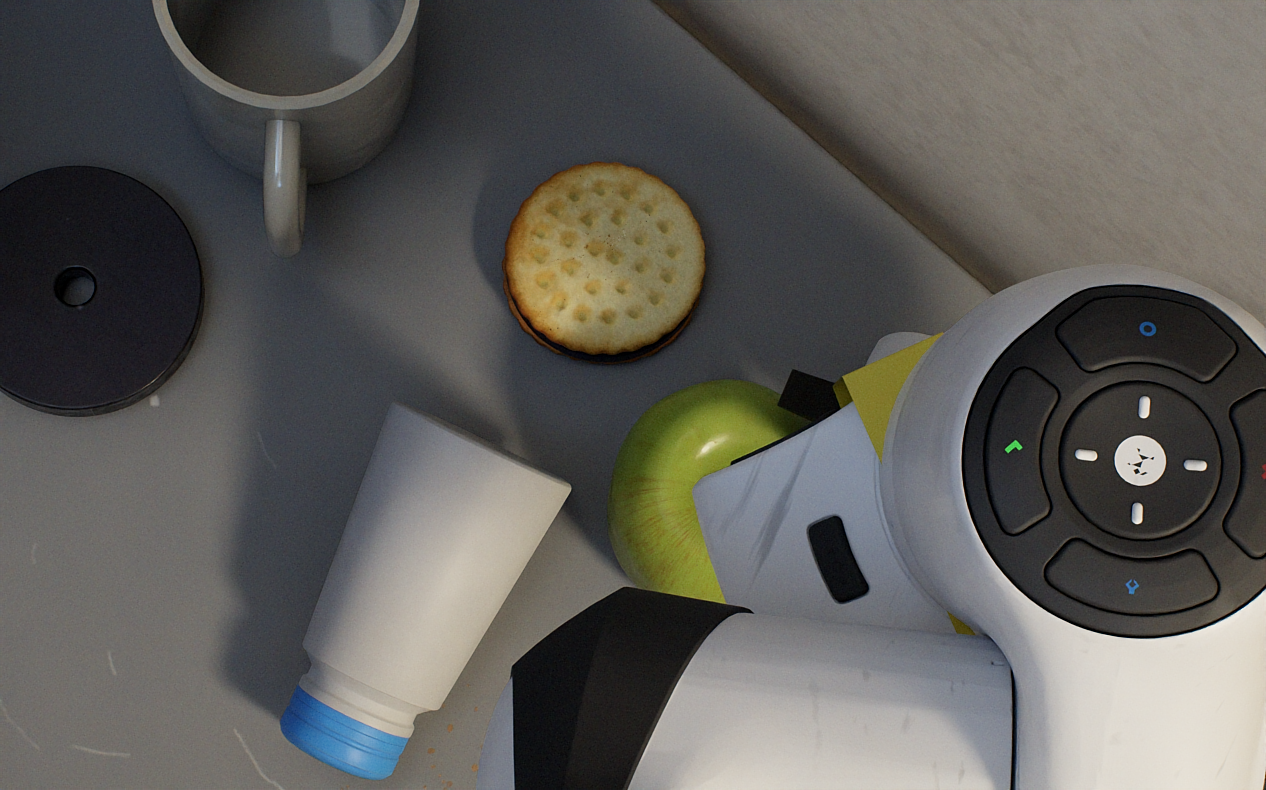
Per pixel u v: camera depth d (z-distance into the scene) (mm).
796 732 598
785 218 947
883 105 908
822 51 909
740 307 941
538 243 922
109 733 901
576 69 951
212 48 937
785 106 977
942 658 617
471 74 948
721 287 941
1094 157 820
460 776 906
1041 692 573
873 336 942
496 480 857
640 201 928
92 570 909
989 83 832
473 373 930
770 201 948
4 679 901
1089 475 559
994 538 560
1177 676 563
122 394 906
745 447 869
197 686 905
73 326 909
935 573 612
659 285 922
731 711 601
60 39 940
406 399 927
